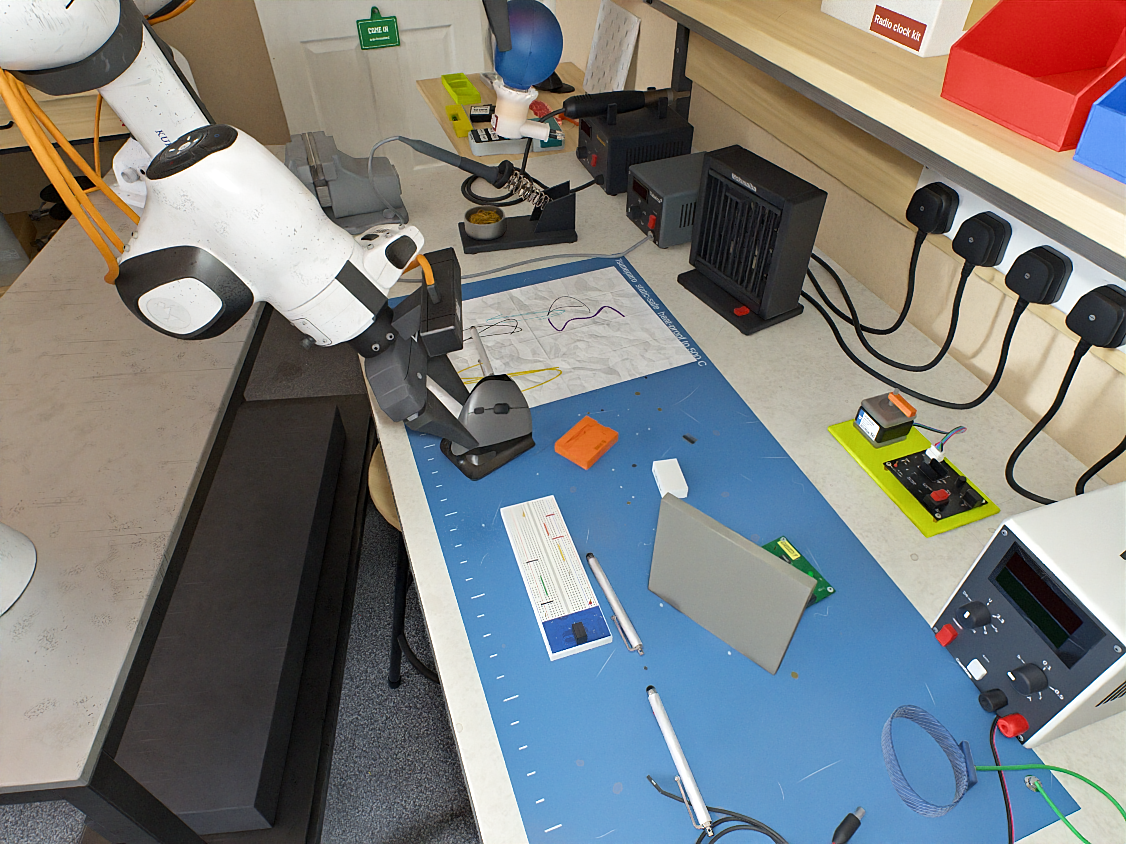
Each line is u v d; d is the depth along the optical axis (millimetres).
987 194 482
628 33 1506
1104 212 393
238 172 500
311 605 1381
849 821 492
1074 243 434
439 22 2531
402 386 615
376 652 1563
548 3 1882
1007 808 504
